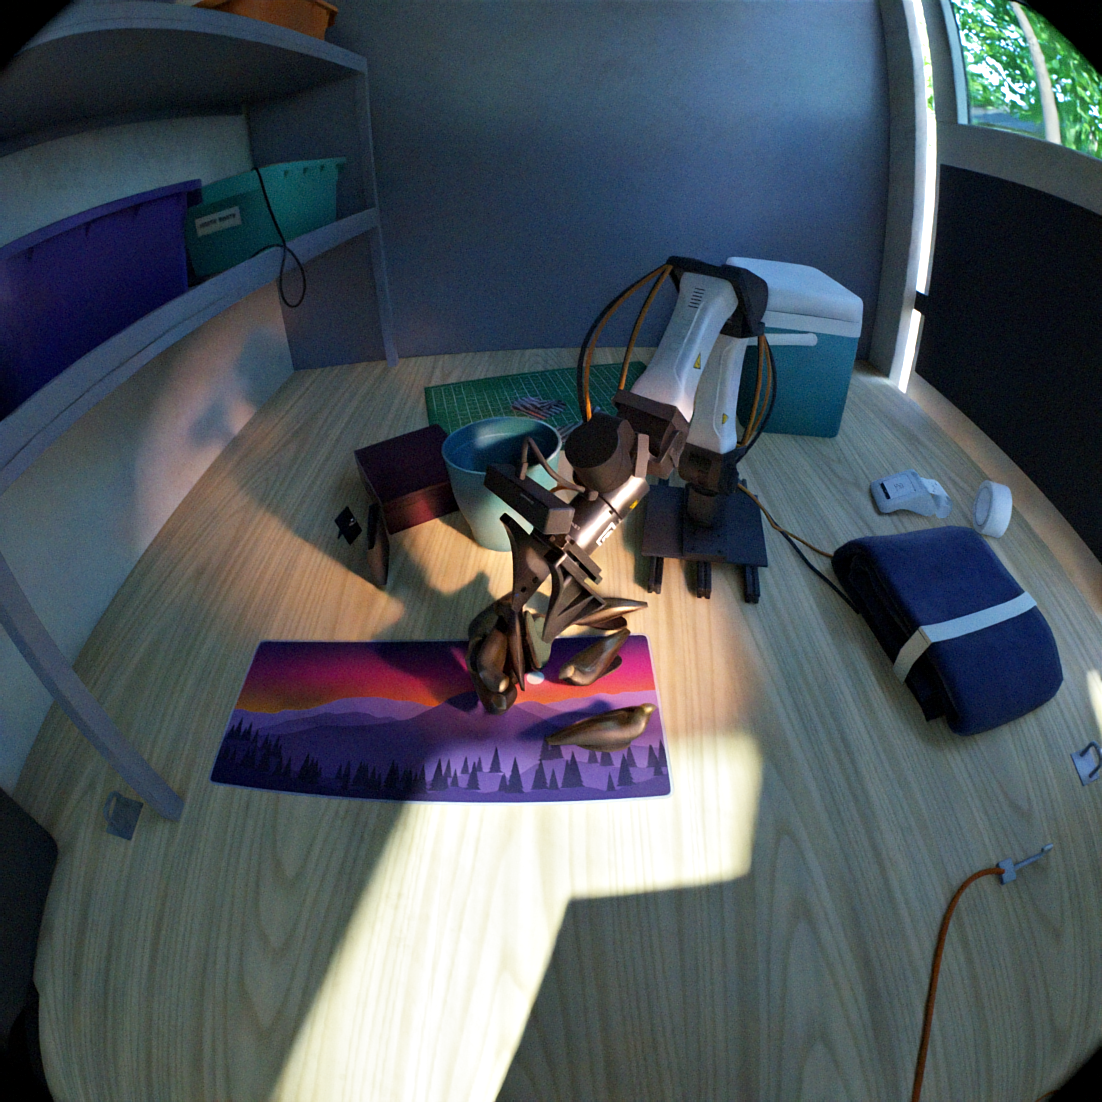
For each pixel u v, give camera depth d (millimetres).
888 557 757
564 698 716
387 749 662
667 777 621
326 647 793
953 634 652
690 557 874
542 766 642
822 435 1222
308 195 1038
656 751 649
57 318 420
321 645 796
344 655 781
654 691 718
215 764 633
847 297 1016
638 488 636
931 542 773
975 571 736
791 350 1103
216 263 945
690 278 643
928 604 700
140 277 561
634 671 745
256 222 902
